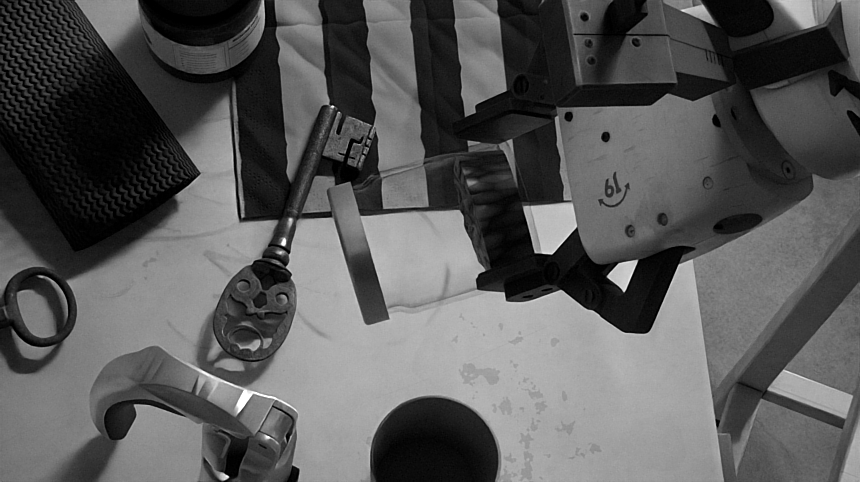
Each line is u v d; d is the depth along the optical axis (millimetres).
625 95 856
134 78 1227
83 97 1196
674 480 1181
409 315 1197
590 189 994
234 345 1171
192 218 1204
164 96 1226
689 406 1195
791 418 2098
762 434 2090
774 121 909
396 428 1143
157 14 1158
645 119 971
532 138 1236
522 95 1041
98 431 1160
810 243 2159
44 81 1198
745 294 2135
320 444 1169
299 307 1193
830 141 903
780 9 885
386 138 1228
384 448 1155
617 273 1217
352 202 1050
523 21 1257
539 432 1182
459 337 1196
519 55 1252
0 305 1177
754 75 901
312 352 1185
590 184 994
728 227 974
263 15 1210
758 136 939
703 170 949
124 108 1198
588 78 842
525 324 1202
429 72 1242
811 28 878
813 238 2161
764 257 2149
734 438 1945
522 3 1262
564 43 849
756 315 2129
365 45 1245
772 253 2152
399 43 1247
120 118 1194
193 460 1159
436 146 1229
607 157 986
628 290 996
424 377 1186
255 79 1232
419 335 1194
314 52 1240
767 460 2082
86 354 1173
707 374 1204
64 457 1154
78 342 1175
